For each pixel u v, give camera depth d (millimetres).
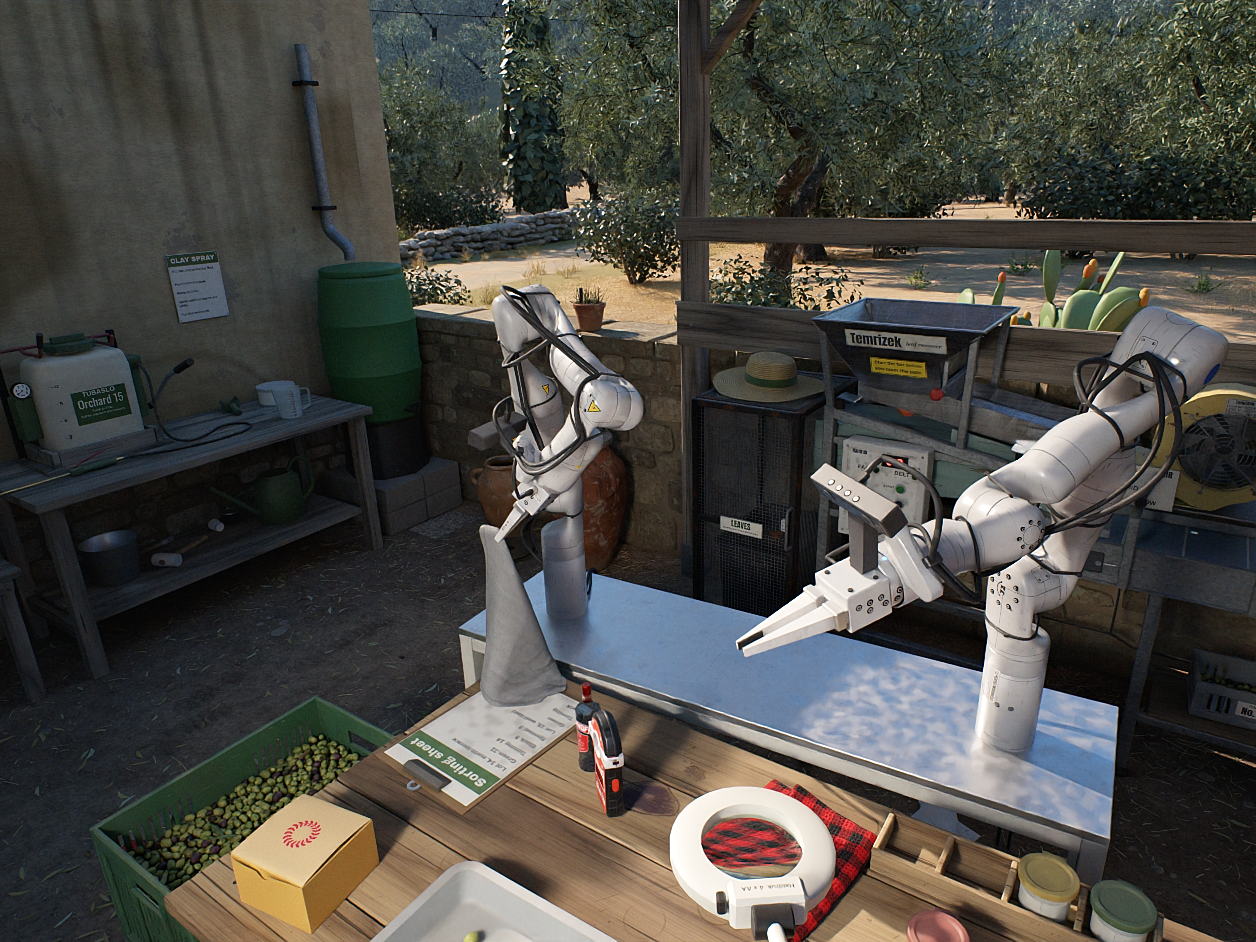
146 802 1692
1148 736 2672
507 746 1389
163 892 1465
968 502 996
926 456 2446
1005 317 2461
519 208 25037
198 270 3803
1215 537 2392
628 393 1240
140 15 3434
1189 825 2313
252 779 1861
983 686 1363
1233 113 11994
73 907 2160
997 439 2684
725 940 1034
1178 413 935
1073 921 1037
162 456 3319
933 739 1387
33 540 3459
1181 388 980
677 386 3678
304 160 4148
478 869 1088
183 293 3766
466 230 19313
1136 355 1000
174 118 3613
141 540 3839
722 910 675
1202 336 982
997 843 1697
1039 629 1322
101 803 2521
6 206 3173
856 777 1369
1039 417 2563
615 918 1069
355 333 4085
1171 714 2399
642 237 13154
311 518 4008
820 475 922
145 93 3501
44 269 3313
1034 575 1251
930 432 2581
